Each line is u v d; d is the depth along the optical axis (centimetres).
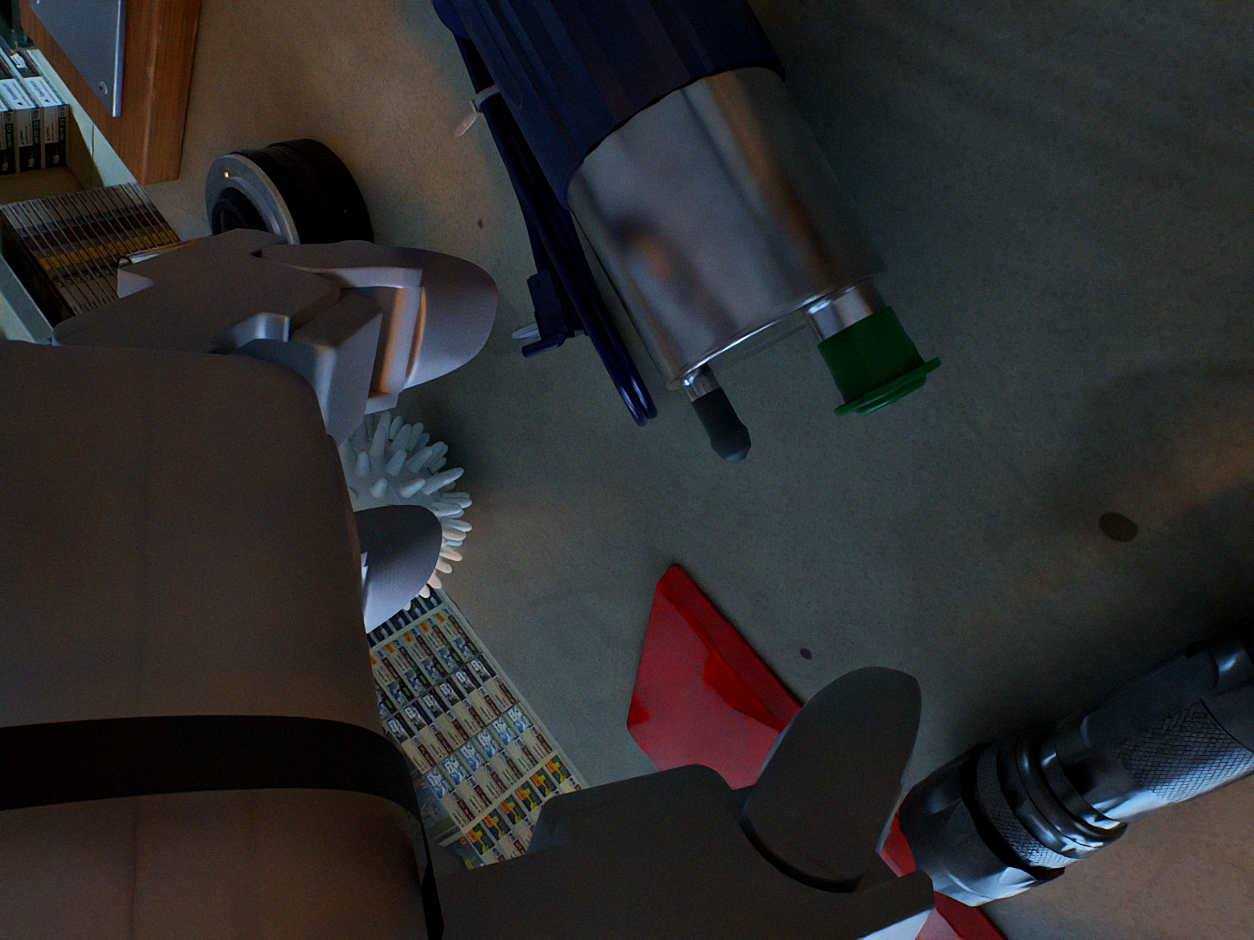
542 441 30.8
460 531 32.3
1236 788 19.7
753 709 28.5
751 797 9.7
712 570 27.8
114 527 6.4
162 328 9.6
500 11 17.1
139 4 33.0
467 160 27.6
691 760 32.1
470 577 37.6
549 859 8.3
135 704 5.5
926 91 18.1
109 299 176.9
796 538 25.1
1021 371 19.1
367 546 17.5
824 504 24.0
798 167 16.3
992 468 20.4
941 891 22.2
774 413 23.8
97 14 34.6
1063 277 17.8
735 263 15.9
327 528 7.4
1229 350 16.5
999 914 25.8
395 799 5.6
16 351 7.8
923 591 23.0
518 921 7.6
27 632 5.5
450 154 28.0
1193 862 21.1
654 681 31.5
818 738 11.0
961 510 21.4
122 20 33.9
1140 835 21.7
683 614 28.9
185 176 39.8
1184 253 16.3
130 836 5.1
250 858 5.3
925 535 22.3
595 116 16.4
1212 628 18.7
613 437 28.3
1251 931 20.9
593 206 17.3
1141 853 21.9
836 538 24.1
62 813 5.0
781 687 27.7
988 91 17.3
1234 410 16.8
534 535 33.4
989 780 20.8
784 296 15.8
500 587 36.4
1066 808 19.4
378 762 5.7
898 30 17.9
